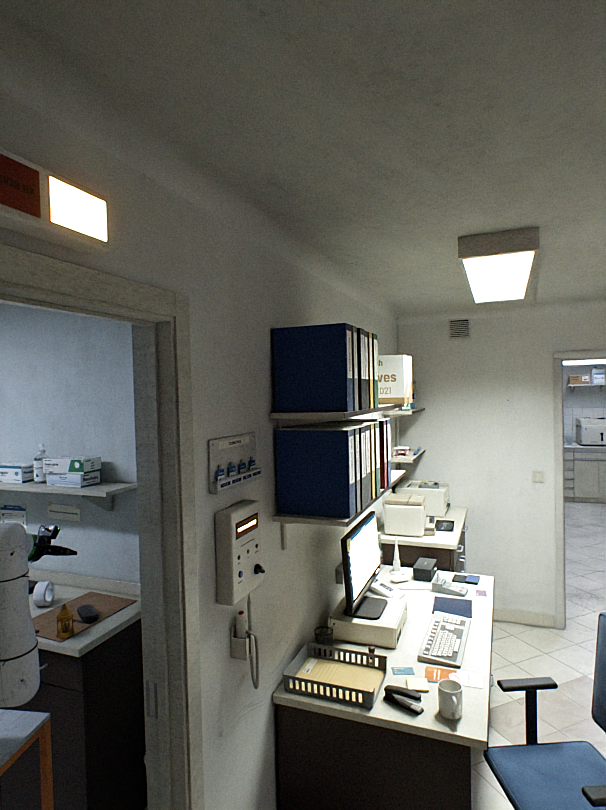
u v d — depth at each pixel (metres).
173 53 0.914
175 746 1.373
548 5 0.821
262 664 1.817
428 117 1.151
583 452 7.906
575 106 1.121
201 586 1.458
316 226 1.892
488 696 1.834
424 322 4.165
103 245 1.012
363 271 2.628
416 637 2.280
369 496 2.073
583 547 5.792
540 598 3.914
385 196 1.615
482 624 2.389
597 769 1.834
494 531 4.020
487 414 4.010
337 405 1.811
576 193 1.630
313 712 1.828
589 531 6.417
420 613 2.523
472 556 4.088
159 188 1.303
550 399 3.841
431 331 4.146
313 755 1.834
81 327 2.513
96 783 2.006
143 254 1.241
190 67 0.954
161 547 1.356
